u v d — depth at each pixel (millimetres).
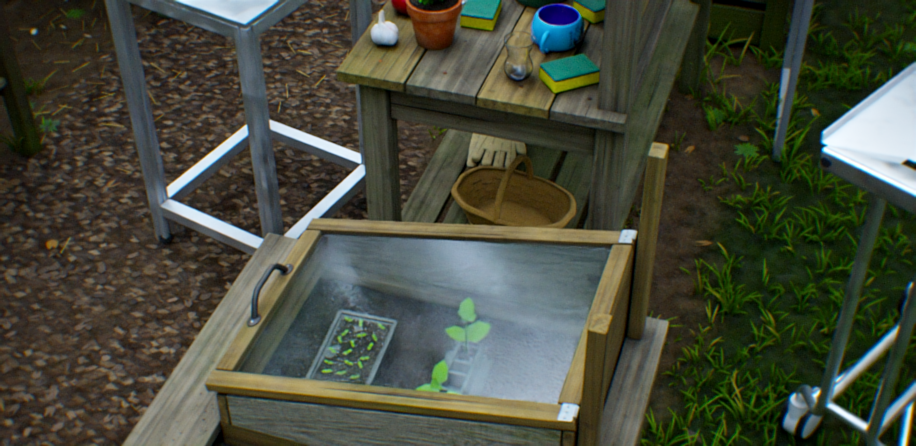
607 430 2068
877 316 3092
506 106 2382
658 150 1973
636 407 2106
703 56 3834
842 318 2381
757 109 3823
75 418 2895
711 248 3323
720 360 3006
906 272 3239
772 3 3919
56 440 2845
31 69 4065
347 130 3772
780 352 3023
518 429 1843
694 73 3835
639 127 3197
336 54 4107
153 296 3213
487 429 1867
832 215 3356
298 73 4023
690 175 3571
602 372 1709
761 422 2852
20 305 3197
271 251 2434
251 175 3604
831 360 2455
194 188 3391
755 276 3235
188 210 3263
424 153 3674
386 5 2666
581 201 2966
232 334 2257
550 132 2446
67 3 4397
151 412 2116
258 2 2742
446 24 2478
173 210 3264
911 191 2055
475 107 2470
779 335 3056
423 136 3741
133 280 3262
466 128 2512
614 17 2216
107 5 2906
